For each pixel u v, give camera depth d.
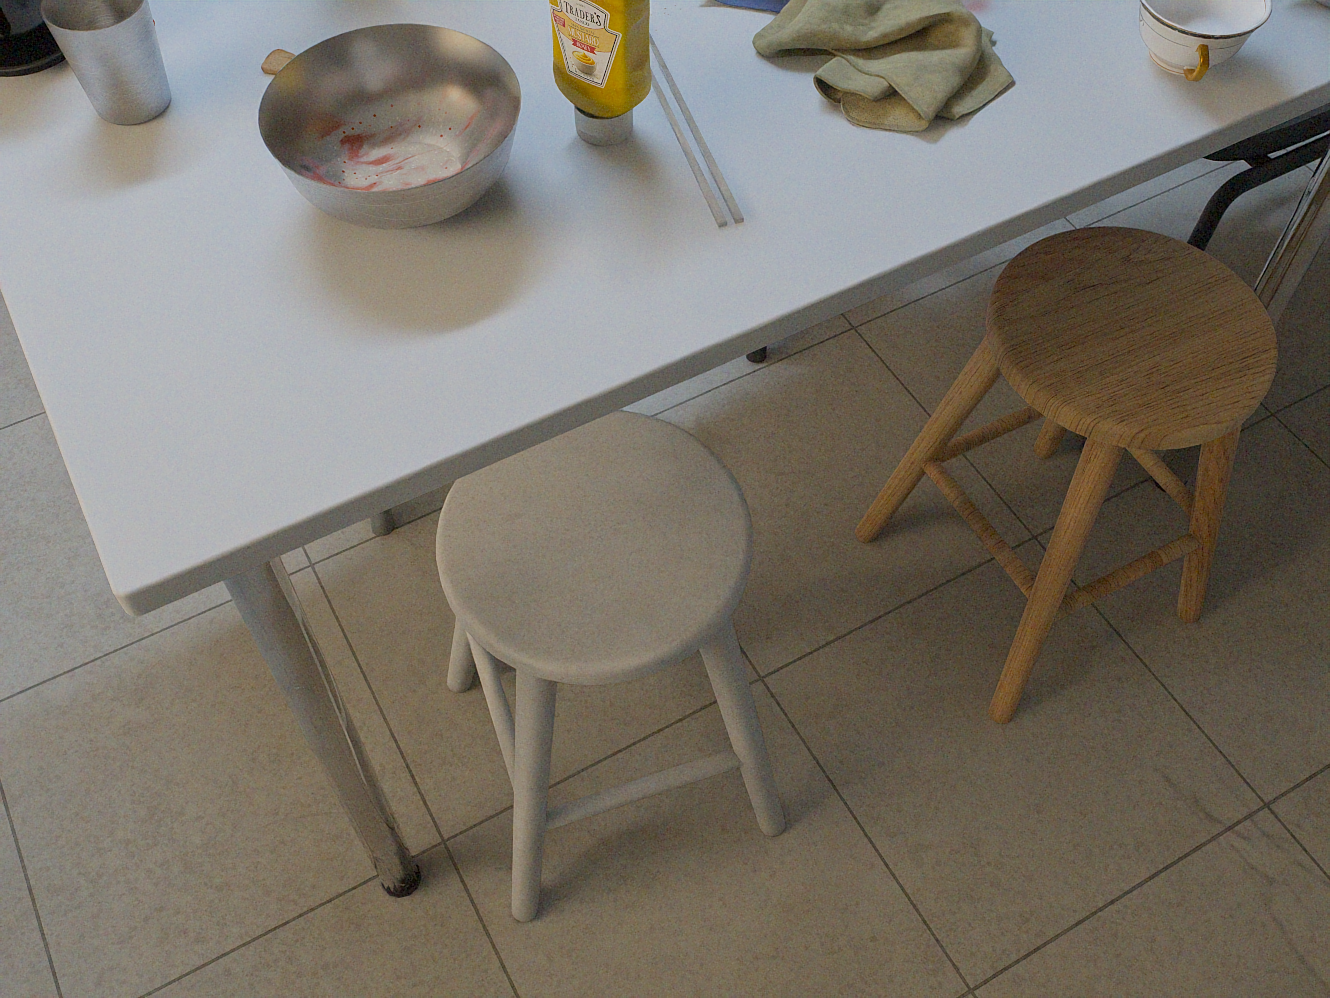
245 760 1.450
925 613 1.559
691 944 1.335
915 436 1.712
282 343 0.820
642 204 0.893
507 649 1.026
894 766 1.447
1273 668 1.517
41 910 1.355
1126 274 1.262
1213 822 1.410
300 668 0.947
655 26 1.007
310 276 0.854
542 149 0.926
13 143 0.929
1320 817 1.413
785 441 1.707
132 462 0.767
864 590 1.577
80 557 1.603
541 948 1.333
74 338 0.823
